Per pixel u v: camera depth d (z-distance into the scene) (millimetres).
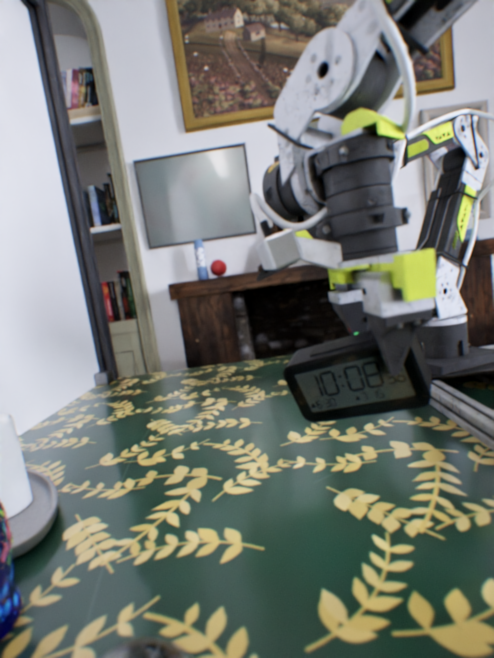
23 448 641
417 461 424
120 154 1583
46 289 868
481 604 242
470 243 647
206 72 1536
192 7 1500
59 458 577
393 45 250
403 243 1626
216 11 1500
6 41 839
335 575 282
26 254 810
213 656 233
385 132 280
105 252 1945
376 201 295
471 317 1538
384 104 313
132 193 1628
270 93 1543
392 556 292
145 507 409
